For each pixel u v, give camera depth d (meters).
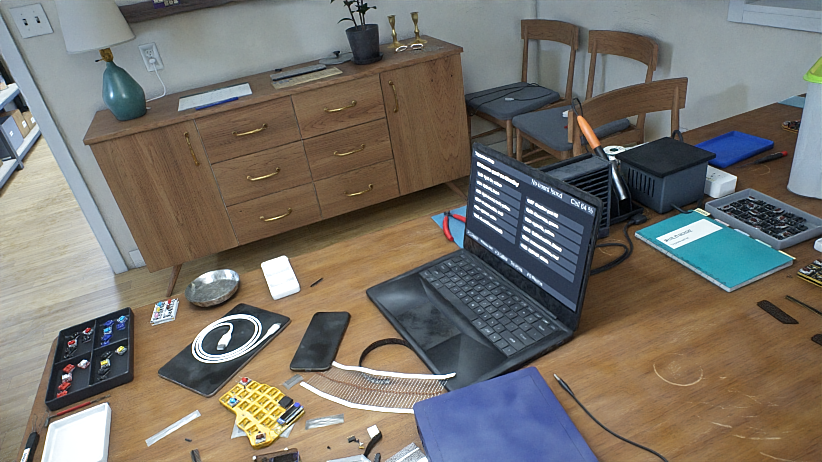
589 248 0.789
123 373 0.907
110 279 2.740
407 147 2.571
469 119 3.026
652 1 2.220
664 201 1.099
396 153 2.564
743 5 1.850
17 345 2.368
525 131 2.456
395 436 0.743
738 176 1.205
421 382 0.821
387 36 2.760
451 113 2.577
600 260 1.016
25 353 2.309
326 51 2.684
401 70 2.399
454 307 0.943
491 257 1.014
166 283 2.627
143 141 2.146
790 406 0.693
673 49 2.195
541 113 2.557
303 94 2.291
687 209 1.121
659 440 0.679
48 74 2.314
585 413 0.729
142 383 0.911
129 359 0.938
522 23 2.944
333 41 2.676
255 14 2.500
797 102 1.496
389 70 2.380
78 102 2.398
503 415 0.694
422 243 1.160
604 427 0.703
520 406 0.702
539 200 0.868
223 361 0.914
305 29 2.605
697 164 1.085
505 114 2.631
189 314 1.063
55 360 0.969
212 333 0.988
